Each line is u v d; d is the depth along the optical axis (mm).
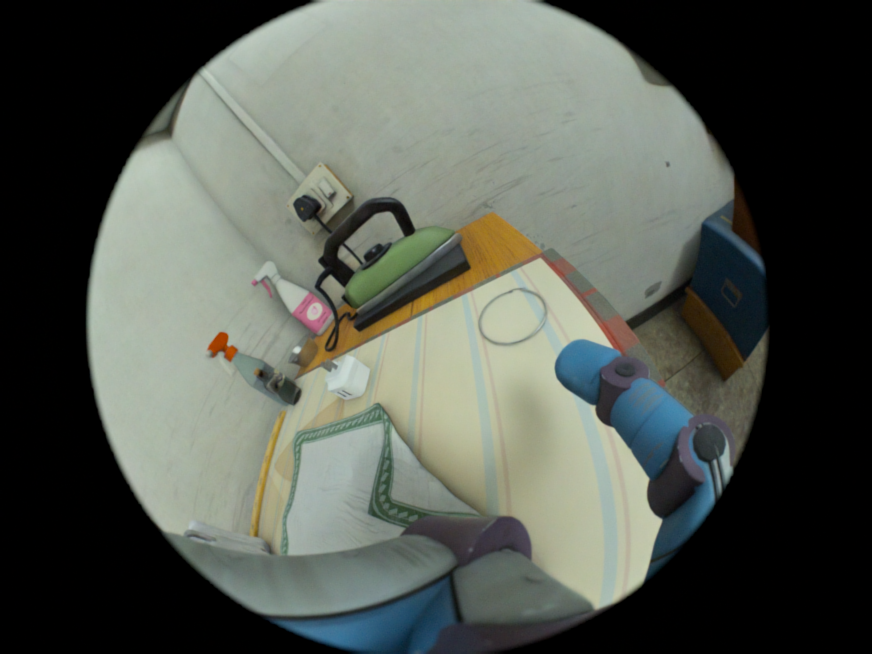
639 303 525
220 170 239
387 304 306
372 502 103
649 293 482
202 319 258
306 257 475
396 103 227
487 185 350
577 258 446
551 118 213
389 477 114
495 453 94
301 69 114
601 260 436
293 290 444
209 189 264
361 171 332
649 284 456
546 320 132
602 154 233
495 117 240
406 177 346
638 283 464
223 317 312
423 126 266
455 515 71
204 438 172
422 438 128
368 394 198
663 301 484
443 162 322
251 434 274
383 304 315
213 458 167
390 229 431
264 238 420
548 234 412
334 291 558
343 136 270
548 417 90
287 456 207
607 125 171
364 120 250
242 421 270
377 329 310
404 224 278
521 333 139
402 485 102
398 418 154
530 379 112
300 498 136
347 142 282
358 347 287
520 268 187
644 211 291
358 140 281
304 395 300
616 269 446
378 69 160
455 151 303
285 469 188
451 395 141
